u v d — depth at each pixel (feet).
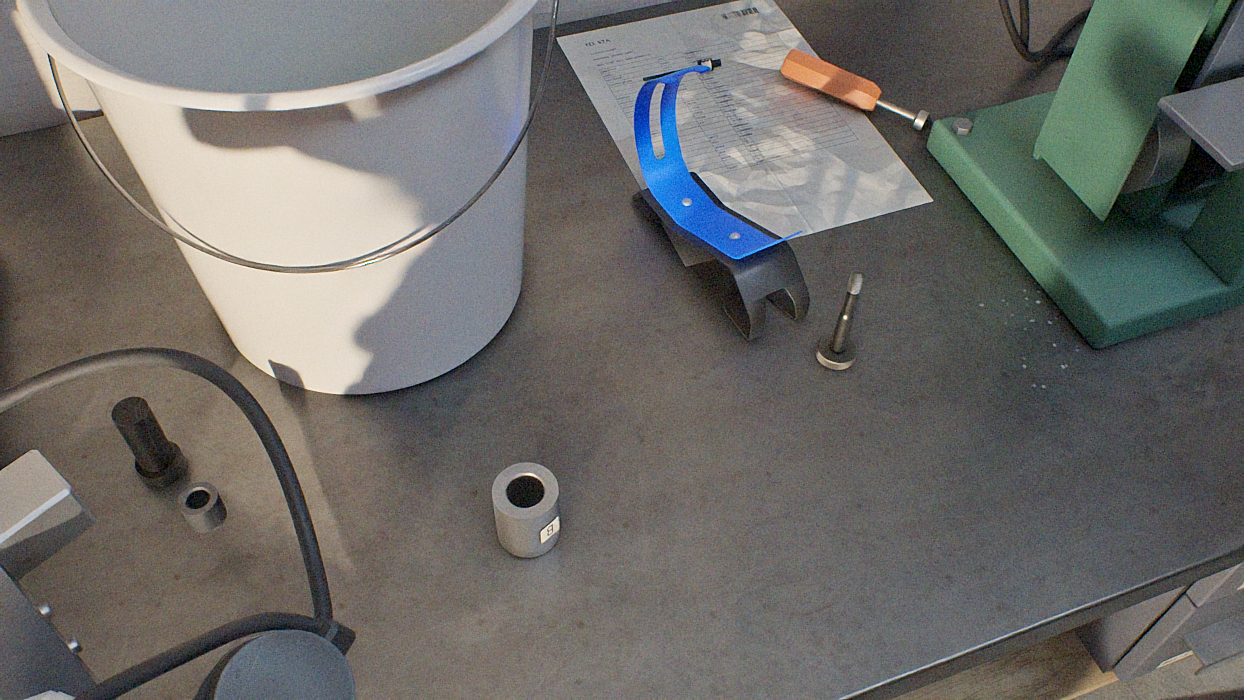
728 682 1.956
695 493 2.201
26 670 1.142
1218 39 2.095
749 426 2.308
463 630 2.006
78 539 2.105
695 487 2.210
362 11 2.426
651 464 2.243
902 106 2.992
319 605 1.064
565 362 2.405
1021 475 2.246
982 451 2.281
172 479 2.172
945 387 2.385
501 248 2.234
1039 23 3.252
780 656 1.988
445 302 2.180
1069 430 2.320
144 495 2.170
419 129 1.785
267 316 2.122
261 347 2.251
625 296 2.531
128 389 2.332
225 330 2.398
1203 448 2.299
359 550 2.104
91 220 2.647
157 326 2.443
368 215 1.883
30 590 2.037
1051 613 2.054
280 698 0.883
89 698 0.899
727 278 2.574
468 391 2.349
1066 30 3.178
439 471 2.221
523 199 2.289
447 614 2.025
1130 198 2.569
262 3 2.348
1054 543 2.148
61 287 2.509
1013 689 4.116
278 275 1.992
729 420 2.317
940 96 3.023
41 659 1.149
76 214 2.659
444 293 2.156
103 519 2.134
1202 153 2.381
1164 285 2.456
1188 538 2.162
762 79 3.051
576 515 2.163
